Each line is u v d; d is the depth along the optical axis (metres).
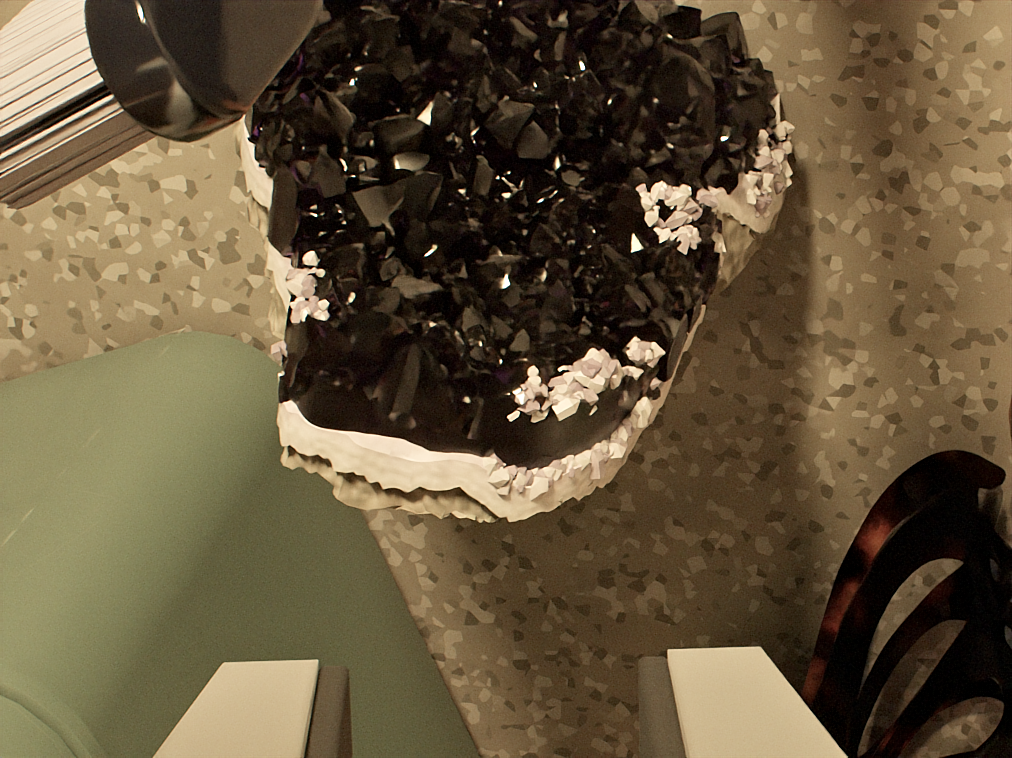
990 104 0.444
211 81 0.157
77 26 0.157
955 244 0.456
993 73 0.441
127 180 0.468
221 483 0.440
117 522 0.414
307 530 0.465
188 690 0.409
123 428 0.439
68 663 0.383
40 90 0.158
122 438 0.436
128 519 0.416
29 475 0.432
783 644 0.499
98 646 0.390
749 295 0.465
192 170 0.466
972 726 0.503
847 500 0.483
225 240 0.472
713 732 0.177
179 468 0.434
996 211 0.453
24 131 0.162
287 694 0.184
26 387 0.476
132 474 0.426
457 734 0.504
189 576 0.419
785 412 0.476
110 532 0.411
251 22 0.164
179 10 0.156
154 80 0.154
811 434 0.477
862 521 0.484
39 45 0.158
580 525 0.491
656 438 0.481
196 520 0.428
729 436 0.479
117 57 0.154
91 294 0.480
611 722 0.511
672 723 0.181
